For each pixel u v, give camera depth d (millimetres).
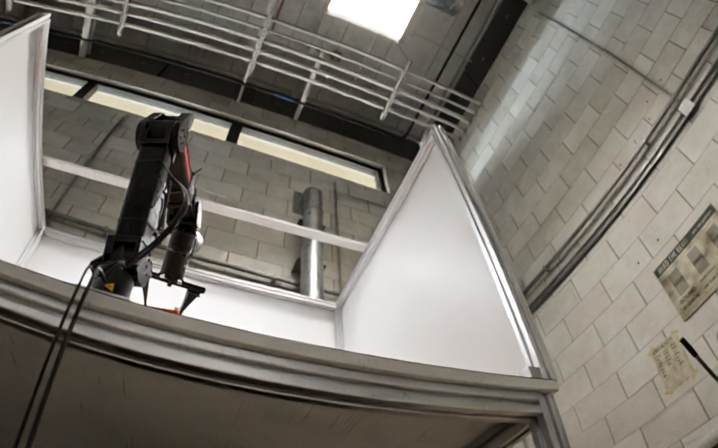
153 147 711
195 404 626
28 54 1062
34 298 446
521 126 3995
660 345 2045
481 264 1024
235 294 1805
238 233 3278
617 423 2146
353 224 3989
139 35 4964
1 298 420
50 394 620
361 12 3196
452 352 1037
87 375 575
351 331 1752
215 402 622
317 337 1805
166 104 4378
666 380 1927
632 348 2239
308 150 4878
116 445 747
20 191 1305
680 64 2263
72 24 4693
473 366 940
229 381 517
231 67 5412
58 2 4446
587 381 2493
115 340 463
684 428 1714
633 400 2100
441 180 1343
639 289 2318
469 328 999
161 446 738
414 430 718
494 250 946
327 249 3573
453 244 1176
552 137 3513
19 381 597
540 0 4080
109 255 616
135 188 666
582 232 2933
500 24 4871
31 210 1447
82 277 457
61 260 1536
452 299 1107
